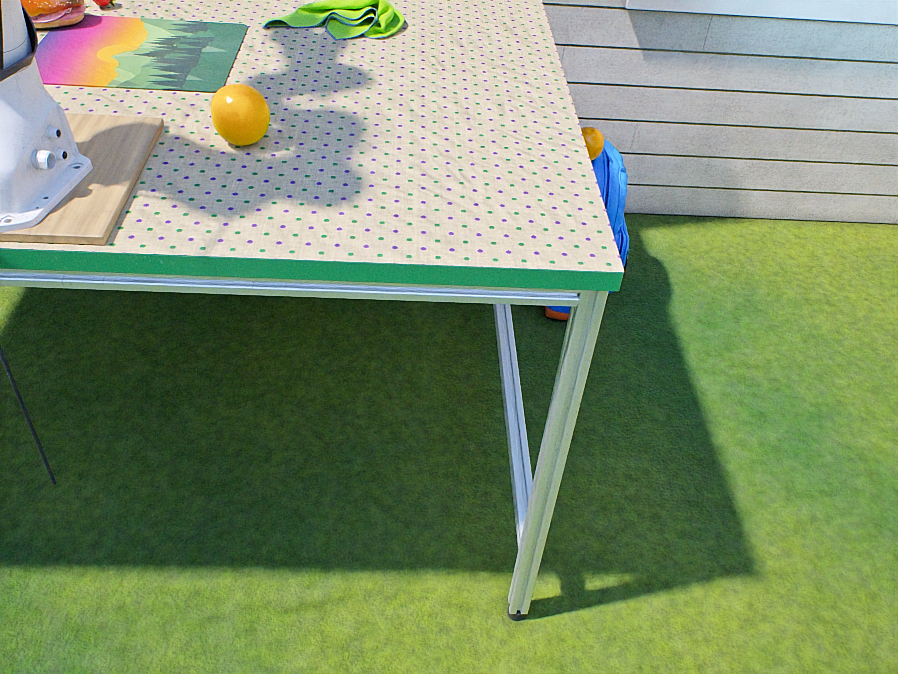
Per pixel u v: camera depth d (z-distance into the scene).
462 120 1.271
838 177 2.628
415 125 1.248
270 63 1.378
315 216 1.046
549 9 2.240
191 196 1.061
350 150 1.178
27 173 0.973
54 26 1.411
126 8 1.513
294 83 1.328
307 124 1.227
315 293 1.024
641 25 2.277
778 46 2.330
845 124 2.502
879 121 2.499
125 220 1.012
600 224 1.077
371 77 1.364
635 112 2.453
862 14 2.256
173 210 1.035
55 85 1.266
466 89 1.354
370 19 1.520
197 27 1.463
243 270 0.984
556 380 1.174
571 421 1.196
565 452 1.243
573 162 1.196
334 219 1.044
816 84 2.411
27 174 0.973
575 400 1.166
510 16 1.614
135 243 0.978
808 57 2.355
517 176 1.155
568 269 0.997
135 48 1.380
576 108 2.439
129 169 1.074
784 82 2.404
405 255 0.996
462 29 1.547
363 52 1.437
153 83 1.288
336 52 1.430
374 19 1.498
